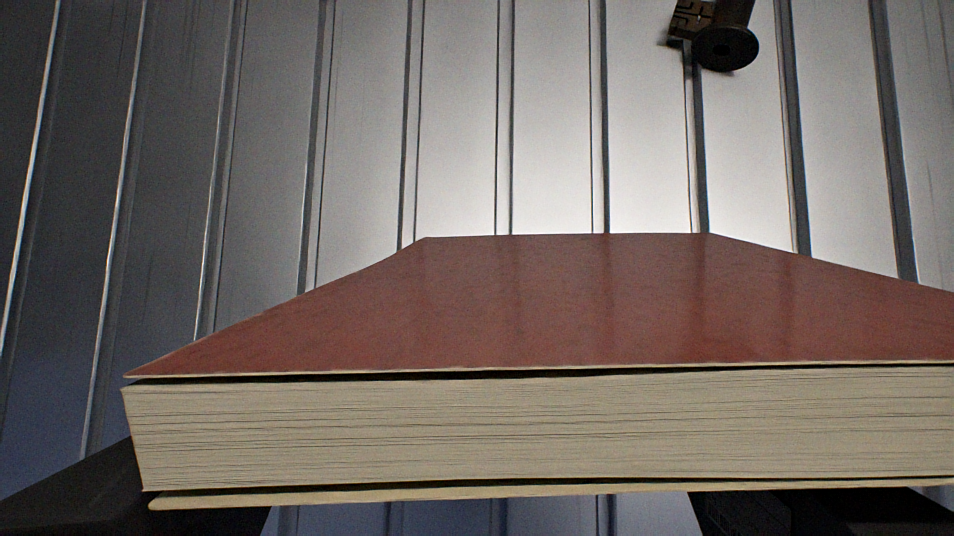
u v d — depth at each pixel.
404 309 0.099
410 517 0.336
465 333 0.080
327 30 0.408
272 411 0.067
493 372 0.068
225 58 0.394
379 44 0.392
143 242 0.371
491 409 0.064
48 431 0.352
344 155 0.378
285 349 0.077
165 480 0.069
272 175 0.377
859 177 0.365
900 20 0.383
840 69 0.378
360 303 0.107
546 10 0.393
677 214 0.364
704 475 0.062
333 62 0.390
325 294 0.120
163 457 0.069
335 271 0.364
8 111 0.391
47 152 0.398
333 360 0.070
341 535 0.336
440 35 0.392
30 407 0.355
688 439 0.062
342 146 0.379
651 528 0.331
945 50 0.378
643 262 0.143
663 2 0.391
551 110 0.379
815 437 0.060
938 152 0.366
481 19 0.393
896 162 0.371
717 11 0.364
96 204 0.377
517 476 0.064
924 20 0.383
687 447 0.062
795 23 0.385
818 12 0.386
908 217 0.360
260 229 0.371
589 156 0.373
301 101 0.386
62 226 0.375
